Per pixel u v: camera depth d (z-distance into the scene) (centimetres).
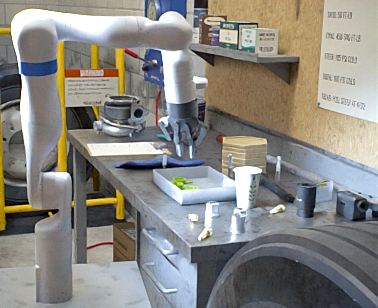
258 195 210.1
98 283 184.6
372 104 204.0
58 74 425.3
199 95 342.5
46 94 149.0
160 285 192.6
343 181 219.8
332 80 223.4
